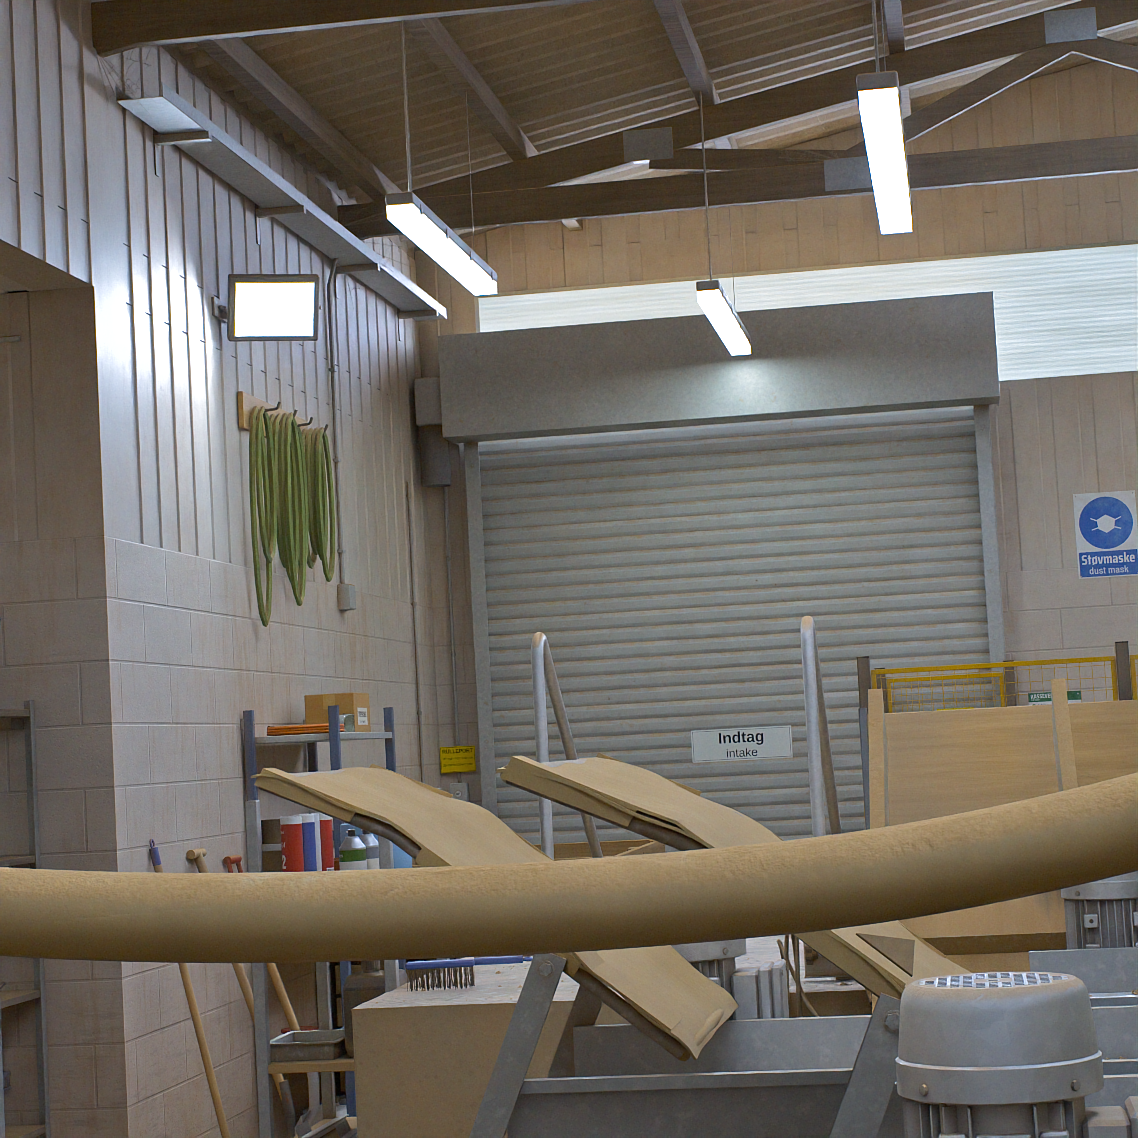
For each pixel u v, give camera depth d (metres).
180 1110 8.253
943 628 12.234
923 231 12.429
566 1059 3.301
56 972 7.811
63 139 7.746
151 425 8.435
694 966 3.316
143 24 8.041
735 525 12.442
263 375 9.861
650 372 12.197
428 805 3.177
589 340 12.255
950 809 7.437
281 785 2.839
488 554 12.630
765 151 10.943
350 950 1.029
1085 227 12.304
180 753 8.495
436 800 3.263
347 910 1.025
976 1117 1.932
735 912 1.002
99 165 8.058
